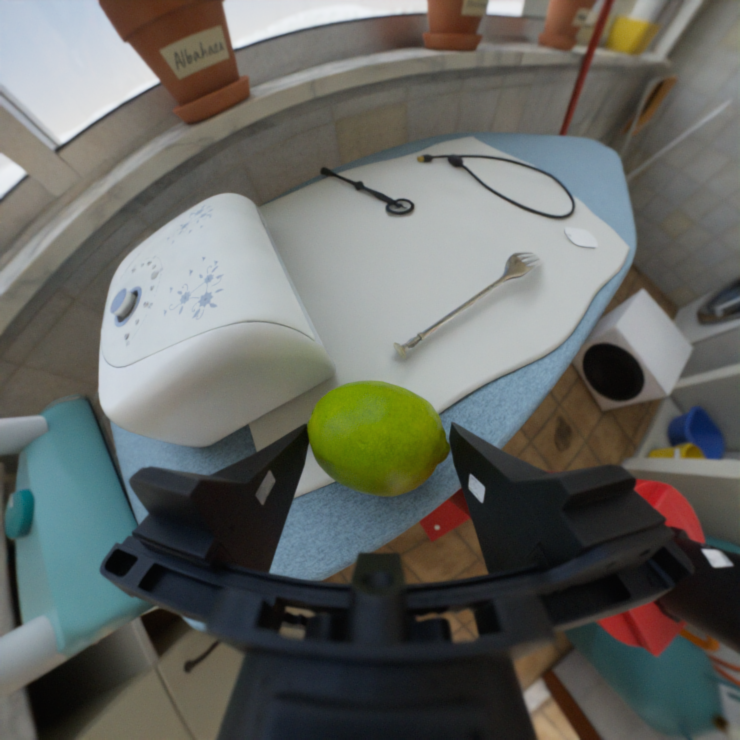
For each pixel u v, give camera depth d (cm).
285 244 20.8
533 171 22.9
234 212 13.4
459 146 25.6
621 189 21.7
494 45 22.7
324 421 10.3
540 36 24.0
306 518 13.7
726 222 57.7
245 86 14.2
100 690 17.7
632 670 27.7
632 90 49.1
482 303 17.0
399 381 15.8
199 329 9.7
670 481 53.3
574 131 54.4
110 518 12.9
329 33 17.3
